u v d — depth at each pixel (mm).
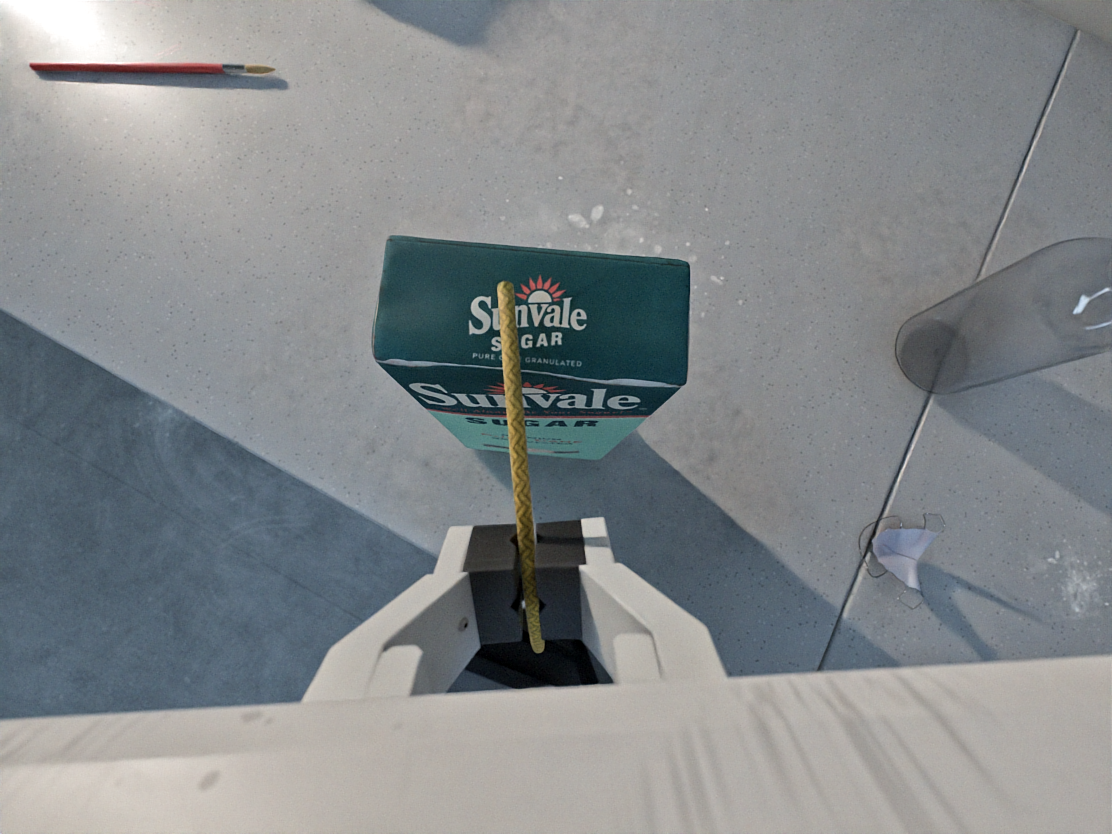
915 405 317
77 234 311
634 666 60
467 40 351
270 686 1085
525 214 328
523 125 341
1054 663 50
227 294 309
